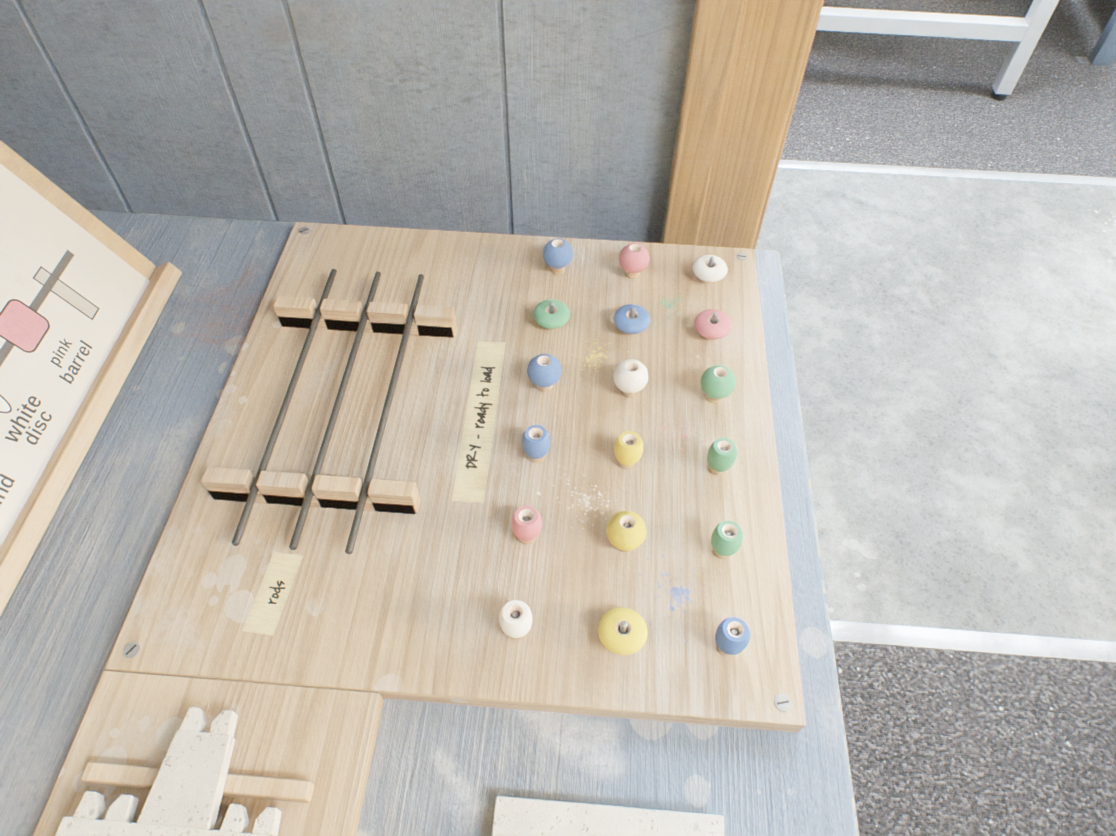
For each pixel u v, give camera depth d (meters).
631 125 0.592
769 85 0.541
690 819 0.337
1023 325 1.764
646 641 0.383
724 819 0.347
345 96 0.591
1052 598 1.370
